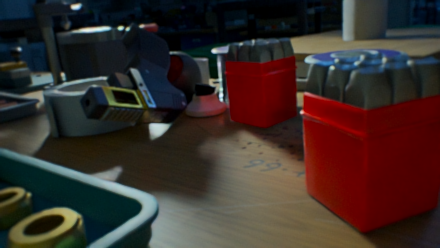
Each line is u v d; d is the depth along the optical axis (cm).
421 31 88.1
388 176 17.6
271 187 23.7
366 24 79.9
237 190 23.8
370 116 16.4
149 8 454.9
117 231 16.4
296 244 17.8
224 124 38.1
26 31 172.6
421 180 18.5
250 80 34.8
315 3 272.6
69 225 17.4
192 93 45.7
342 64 18.4
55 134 38.2
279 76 35.1
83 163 31.1
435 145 18.3
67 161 31.9
